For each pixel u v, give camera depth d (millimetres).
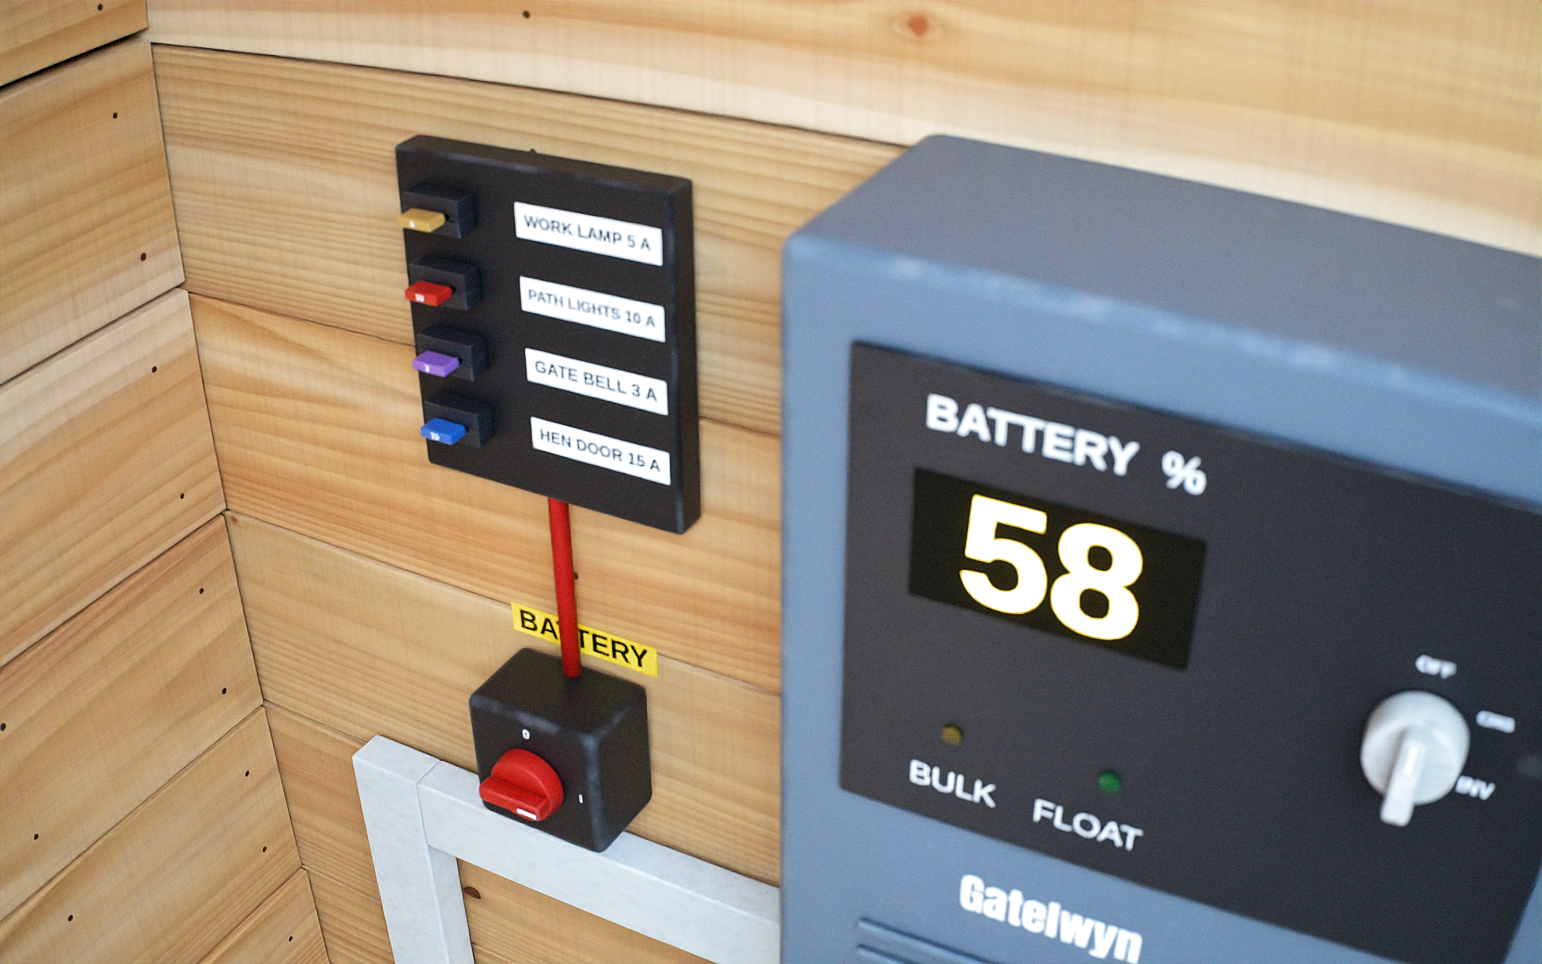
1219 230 541
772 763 849
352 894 1117
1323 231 542
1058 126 613
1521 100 520
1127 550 519
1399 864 523
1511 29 510
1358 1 534
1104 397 501
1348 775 518
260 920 1087
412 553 909
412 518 895
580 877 916
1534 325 481
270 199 834
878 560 571
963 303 512
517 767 832
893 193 567
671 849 905
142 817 962
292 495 938
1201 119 584
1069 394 505
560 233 718
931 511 549
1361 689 501
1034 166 592
